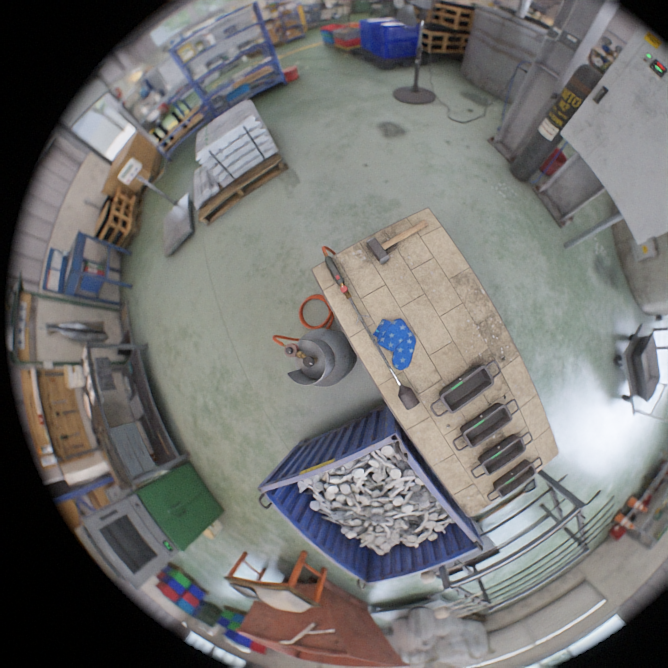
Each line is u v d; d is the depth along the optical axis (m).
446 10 0.928
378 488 1.004
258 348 1.399
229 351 1.391
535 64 0.625
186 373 1.357
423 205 1.528
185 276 1.450
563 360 1.418
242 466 1.285
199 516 0.883
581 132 0.646
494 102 1.749
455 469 0.806
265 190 1.539
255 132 1.125
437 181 1.557
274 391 1.369
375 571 0.746
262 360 1.391
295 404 1.363
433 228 0.918
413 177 1.558
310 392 1.375
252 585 0.613
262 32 0.776
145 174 1.371
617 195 0.693
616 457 1.296
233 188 1.396
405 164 1.573
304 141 1.606
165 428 1.277
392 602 1.062
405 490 0.920
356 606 0.907
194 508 0.903
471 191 1.554
